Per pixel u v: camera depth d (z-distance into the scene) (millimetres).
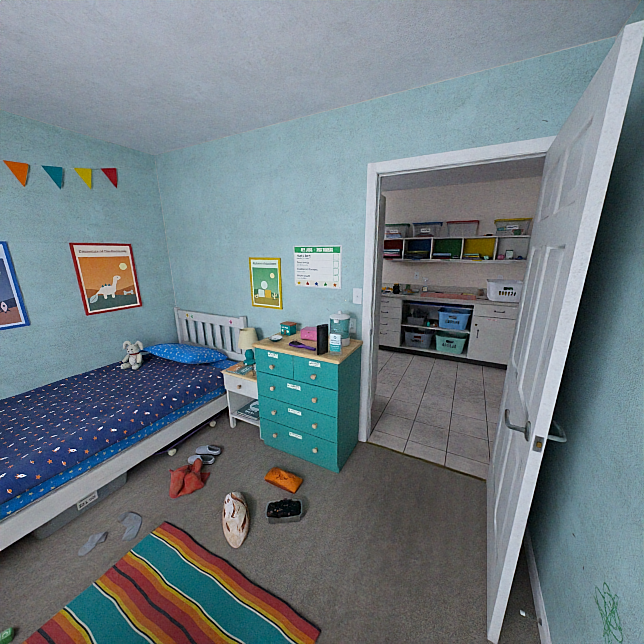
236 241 2428
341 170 1859
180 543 1478
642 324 764
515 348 1473
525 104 1365
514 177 3493
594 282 1089
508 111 1400
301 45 1238
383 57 1316
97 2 1022
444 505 1708
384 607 1220
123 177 2449
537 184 3457
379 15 1080
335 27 1138
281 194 2113
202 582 1308
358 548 1462
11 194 1875
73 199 2165
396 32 1165
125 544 1484
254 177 2191
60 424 1665
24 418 1726
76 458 1466
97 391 2056
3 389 1949
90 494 1674
